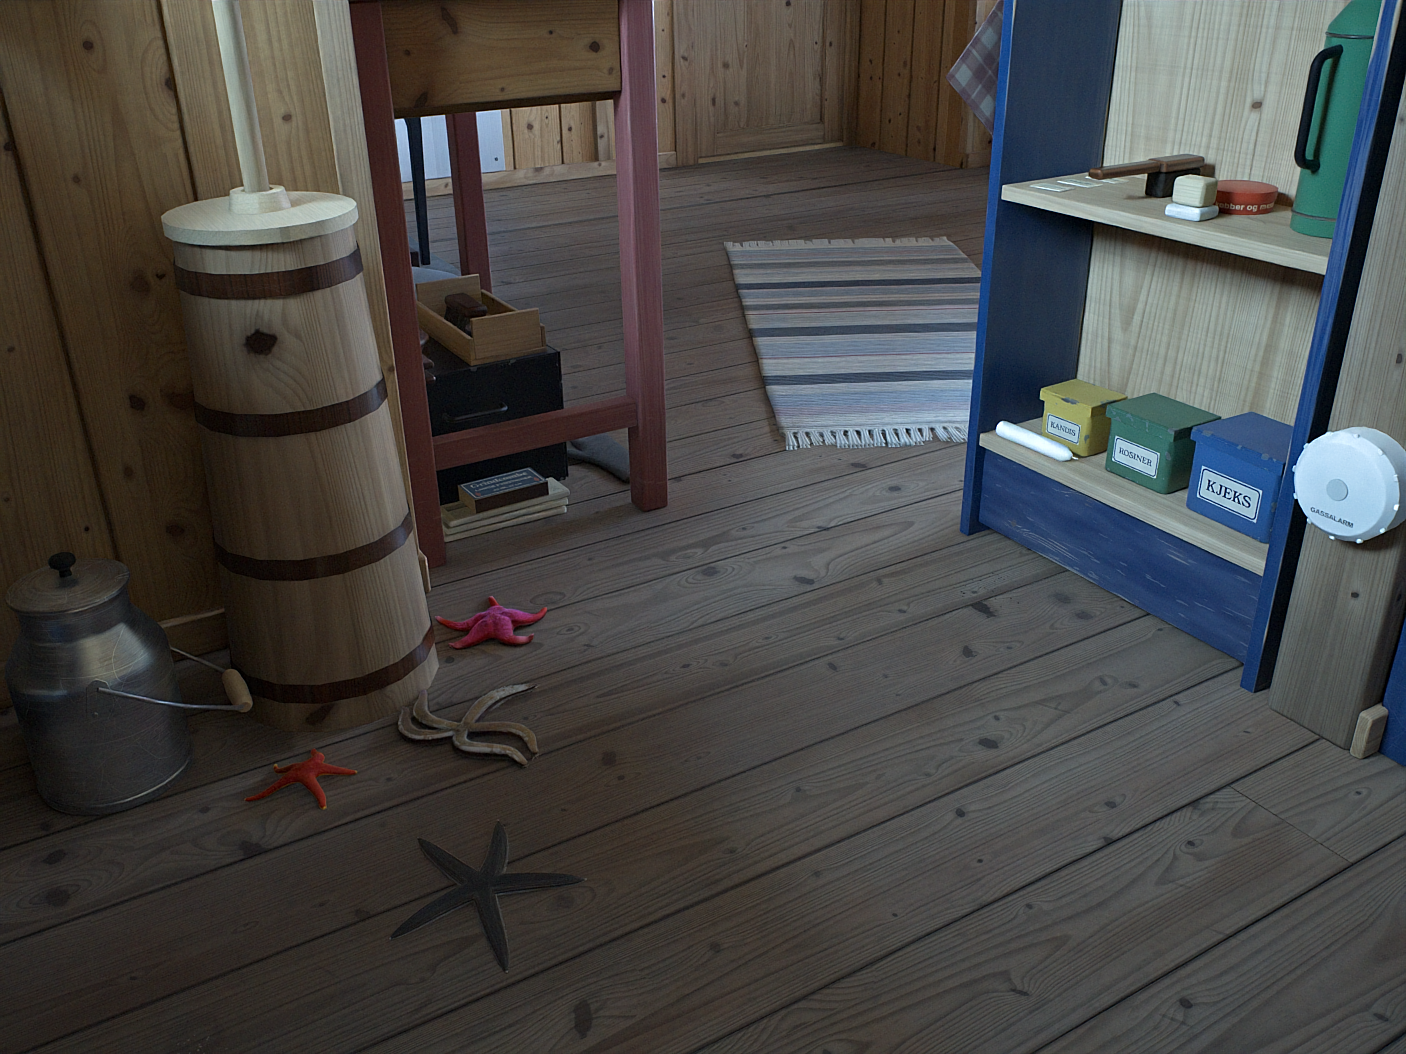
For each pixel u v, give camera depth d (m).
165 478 1.443
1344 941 1.077
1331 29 1.234
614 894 1.144
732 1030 1.001
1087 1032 0.994
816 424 2.183
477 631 1.541
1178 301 1.605
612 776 1.302
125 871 1.182
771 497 1.926
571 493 1.951
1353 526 1.202
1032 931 1.094
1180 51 1.515
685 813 1.246
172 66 1.299
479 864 1.183
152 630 1.266
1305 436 1.283
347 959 1.077
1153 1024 1.000
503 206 3.951
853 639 1.542
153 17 1.270
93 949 1.092
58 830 1.238
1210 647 1.512
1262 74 1.430
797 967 1.060
